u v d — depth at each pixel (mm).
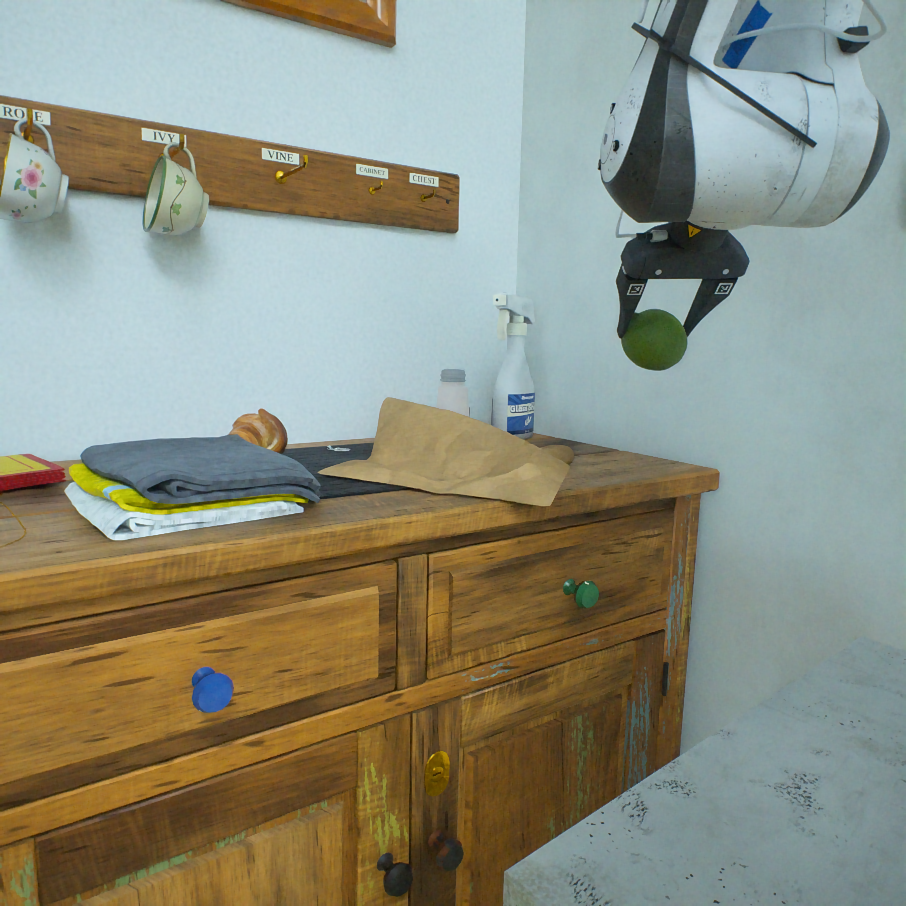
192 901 586
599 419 1081
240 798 596
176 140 871
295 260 997
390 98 1042
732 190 450
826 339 783
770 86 436
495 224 1181
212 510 578
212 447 676
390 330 1099
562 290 1129
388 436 869
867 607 767
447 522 655
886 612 751
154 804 555
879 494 748
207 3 885
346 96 1004
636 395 1016
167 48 868
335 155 989
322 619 609
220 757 582
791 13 454
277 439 868
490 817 768
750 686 895
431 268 1124
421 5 1048
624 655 856
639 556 837
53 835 516
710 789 356
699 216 477
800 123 431
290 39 949
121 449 647
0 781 486
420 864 721
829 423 787
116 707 523
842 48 444
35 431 848
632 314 705
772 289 831
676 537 881
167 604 540
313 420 1049
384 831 688
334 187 995
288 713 610
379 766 673
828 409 786
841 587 789
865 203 738
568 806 840
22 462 745
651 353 720
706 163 438
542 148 1143
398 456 852
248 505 599
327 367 1049
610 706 856
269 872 623
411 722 693
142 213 879
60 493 686
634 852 311
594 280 1069
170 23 865
